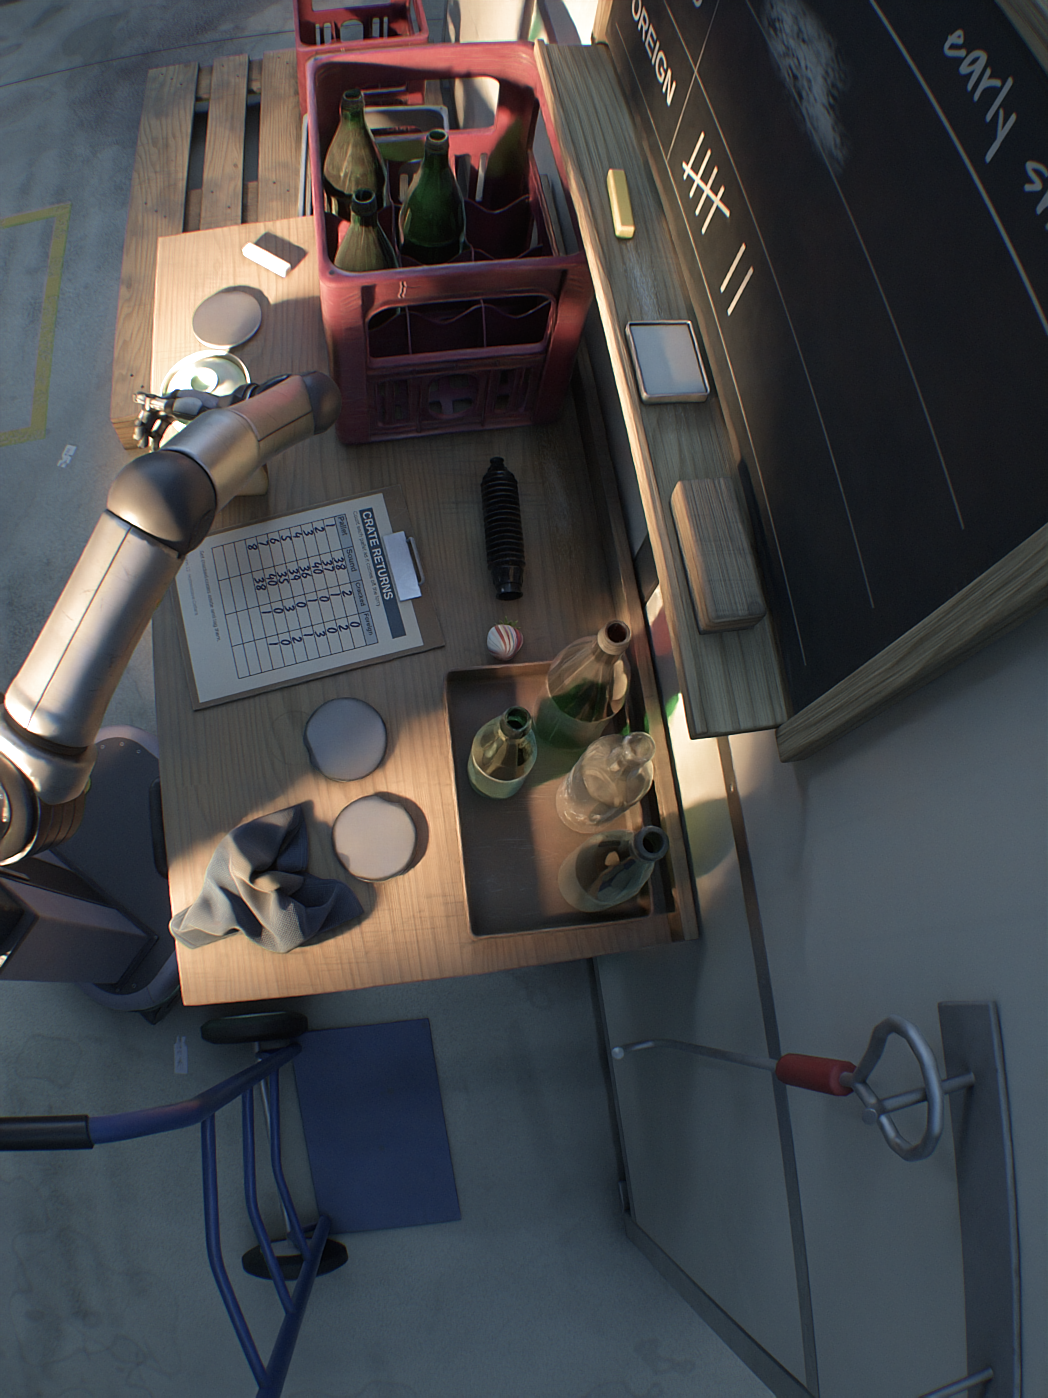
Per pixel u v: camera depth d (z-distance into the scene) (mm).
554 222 1388
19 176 2338
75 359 2197
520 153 1292
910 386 542
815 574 715
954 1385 503
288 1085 1846
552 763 1237
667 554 819
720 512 798
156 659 1224
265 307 1371
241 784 1196
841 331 613
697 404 869
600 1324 1772
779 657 815
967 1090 568
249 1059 1850
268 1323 1706
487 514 1277
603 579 1311
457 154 1300
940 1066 617
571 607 1296
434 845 1202
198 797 1187
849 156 548
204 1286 1712
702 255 832
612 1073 1795
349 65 1095
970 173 432
